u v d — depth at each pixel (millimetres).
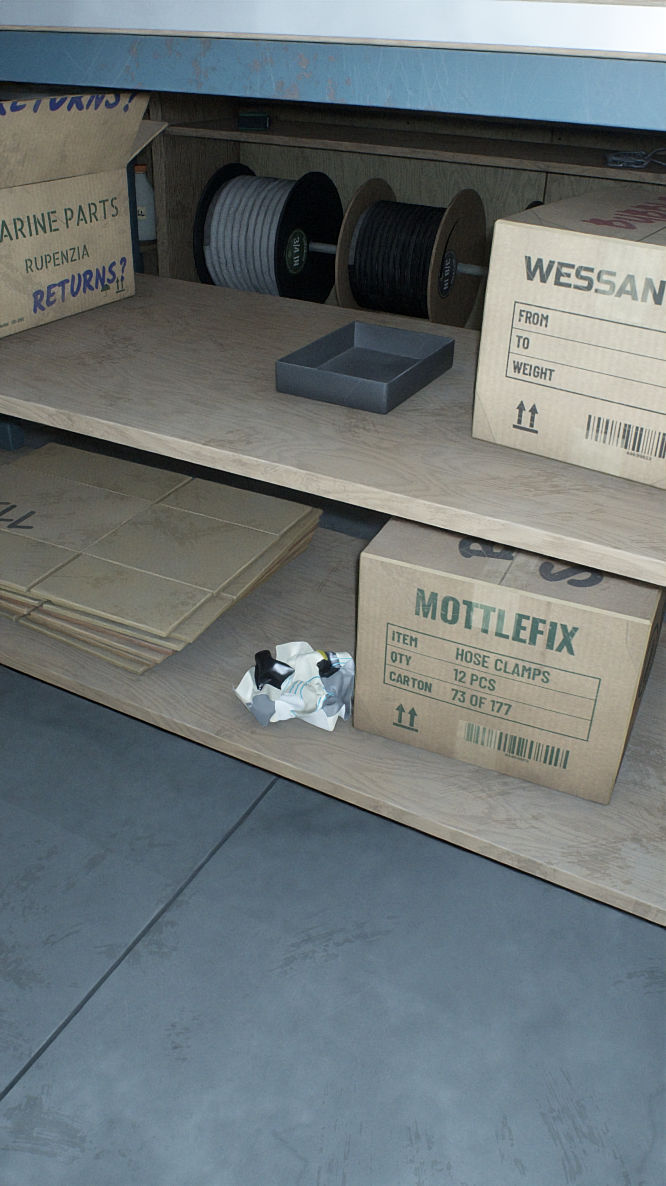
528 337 873
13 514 1428
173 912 1086
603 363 843
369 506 861
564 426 891
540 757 1029
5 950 1034
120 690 1175
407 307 2443
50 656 1231
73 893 1105
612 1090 918
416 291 2381
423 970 1030
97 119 1176
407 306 2439
